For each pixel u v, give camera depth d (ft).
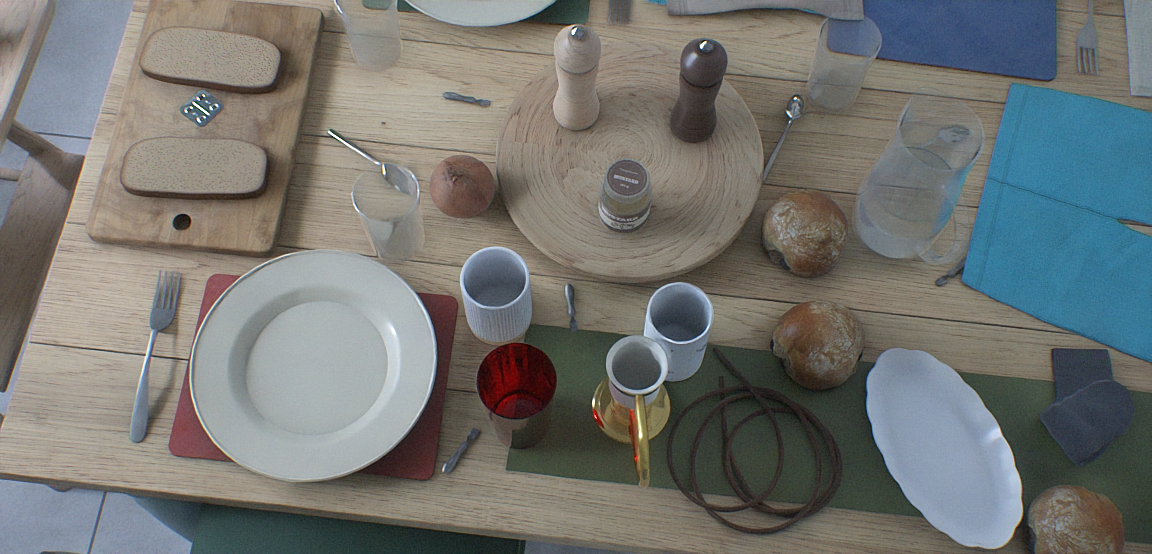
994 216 4.986
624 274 4.728
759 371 4.706
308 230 4.903
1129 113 5.193
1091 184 5.054
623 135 4.970
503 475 4.527
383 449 4.460
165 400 4.612
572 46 4.533
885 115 5.173
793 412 4.624
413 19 5.311
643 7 5.362
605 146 4.948
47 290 4.777
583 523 4.463
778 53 5.283
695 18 5.345
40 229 6.480
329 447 4.476
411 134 5.086
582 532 4.450
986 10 5.376
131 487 4.481
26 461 4.509
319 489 4.491
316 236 4.893
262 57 5.087
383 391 4.601
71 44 8.170
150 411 4.594
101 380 4.637
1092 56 5.313
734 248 4.913
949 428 4.605
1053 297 4.850
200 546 5.397
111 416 4.583
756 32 5.324
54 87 8.037
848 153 5.096
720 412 4.629
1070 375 4.704
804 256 4.747
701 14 5.323
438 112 5.131
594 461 4.551
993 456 4.559
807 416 4.615
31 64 5.223
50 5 5.312
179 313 4.751
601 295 4.820
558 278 4.845
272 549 5.399
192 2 5.250
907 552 4.448
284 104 5.061
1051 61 5.278
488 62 5.233
